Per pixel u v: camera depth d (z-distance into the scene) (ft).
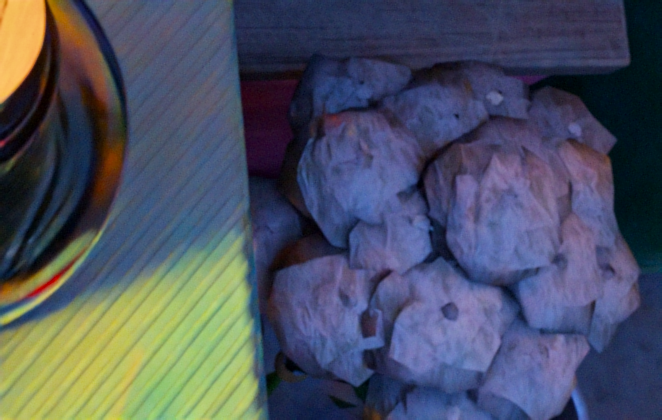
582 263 1.471
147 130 0.627
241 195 0.639
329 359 1.400
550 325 1.454
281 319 1.414
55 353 0.598
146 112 0.628
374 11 1.833
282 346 1.413
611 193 1.552
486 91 1.558
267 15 1.780
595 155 1.583
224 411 0.619
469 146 1.425
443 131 1.469
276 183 1.530
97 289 0.608
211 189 0.633
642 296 3.639
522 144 1.461
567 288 1.464
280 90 2.073
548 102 1.625
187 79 0.637
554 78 2.704
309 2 1.803
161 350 0.614
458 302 1.392
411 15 1.850
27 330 0.595
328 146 1.424
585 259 1.485
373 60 1.558
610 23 1.955
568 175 1.481
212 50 0.643
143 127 0.626
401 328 1.382
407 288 1.400
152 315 0.615
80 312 0.604
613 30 1.955
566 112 1.610
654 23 2.324
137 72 0.629
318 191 1.414
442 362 1.403
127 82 0.627
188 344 0.618
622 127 2.451
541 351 1.456
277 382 2.257
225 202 0.634
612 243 1.543
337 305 1.395
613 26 1.956
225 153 0.638
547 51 1.913
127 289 0.613
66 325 0.601
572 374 1.485
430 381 1.403
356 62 1.540
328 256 1.414
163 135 0.629
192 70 0.638
